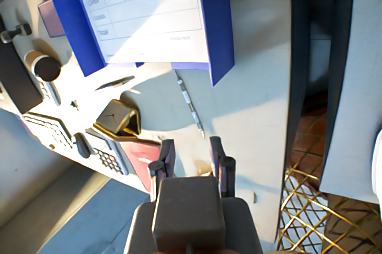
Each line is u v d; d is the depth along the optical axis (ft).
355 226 1.545
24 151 4.129
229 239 0.326
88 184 4.449
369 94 0.733
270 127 0.954
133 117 1.490
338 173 1.009
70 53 1.449
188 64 0.904
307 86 3.053
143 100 1.326
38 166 4.425
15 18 1.601
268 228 1.456
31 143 4.240
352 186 1.005
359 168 0.928
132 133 1.547
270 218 1.371
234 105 0.986
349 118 0.829
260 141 1.033
